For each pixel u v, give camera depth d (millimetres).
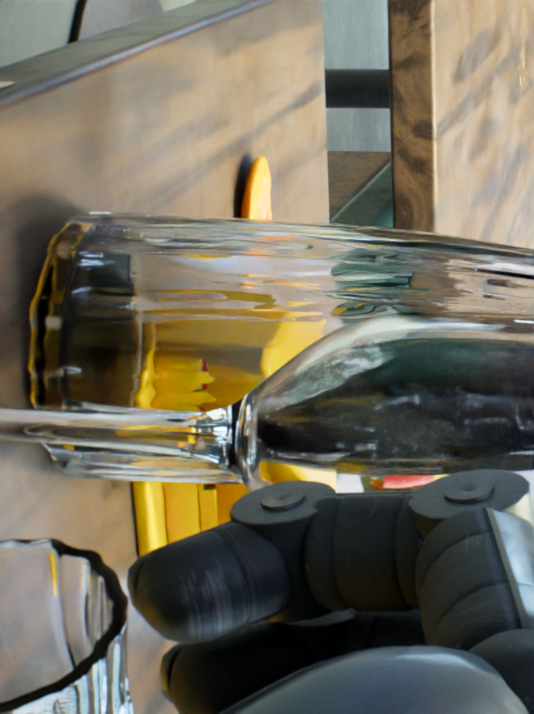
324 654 233
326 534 221
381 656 167
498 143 1375
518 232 1519
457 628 185
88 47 541
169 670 233
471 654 173
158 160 563
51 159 473
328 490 231
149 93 552
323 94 788
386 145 4538
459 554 201
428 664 167
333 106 2471
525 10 1529
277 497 230
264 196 665
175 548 220
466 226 1222
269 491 234
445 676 166
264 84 688
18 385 454
